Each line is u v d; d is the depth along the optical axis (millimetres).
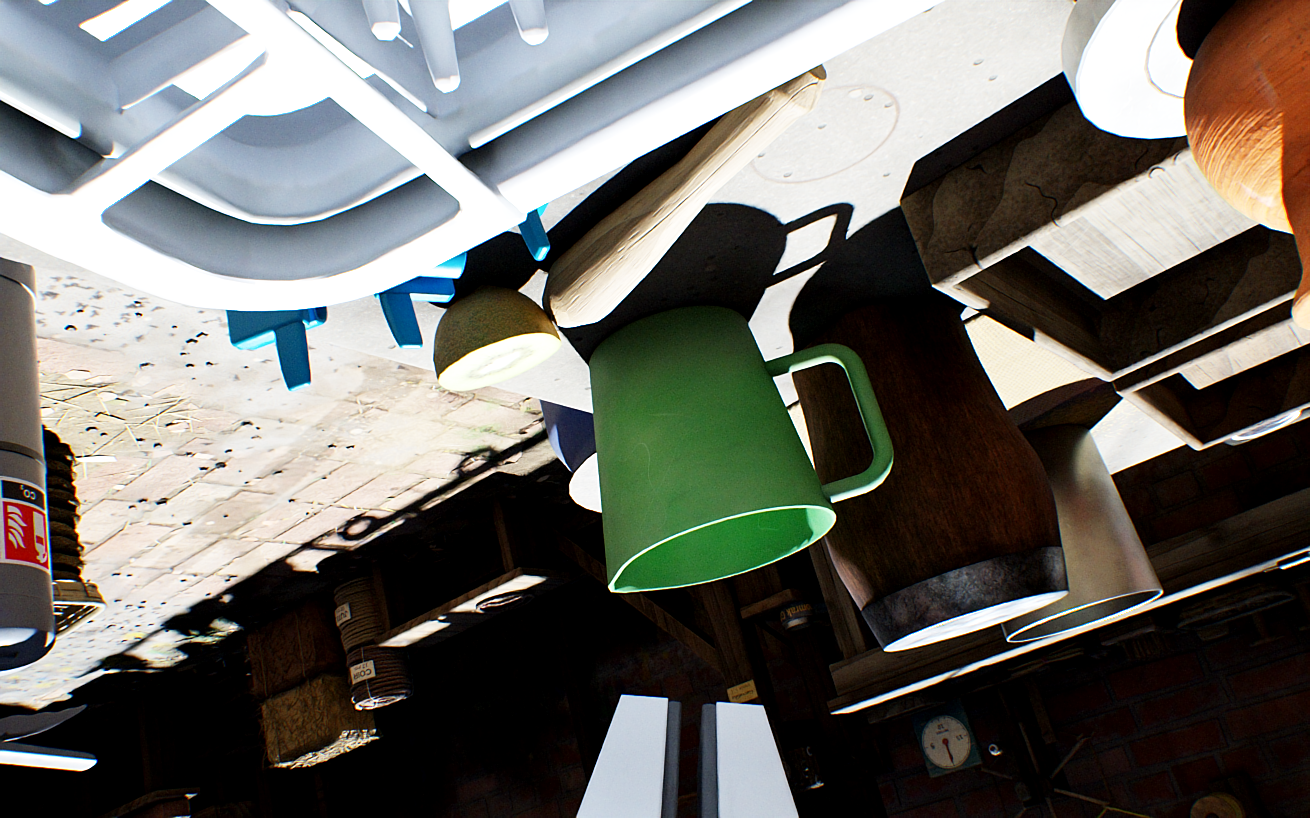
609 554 611
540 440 3028
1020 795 2901
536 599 4107
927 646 2823
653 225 489
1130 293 737
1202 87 377
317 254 365
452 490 3201
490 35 338
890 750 3554
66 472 2387
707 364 596
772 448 581
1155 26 387
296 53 282
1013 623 973
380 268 366
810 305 655
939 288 555
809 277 623
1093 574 937
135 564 3099
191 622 3651
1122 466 1194
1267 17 355
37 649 1605
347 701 3648
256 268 357
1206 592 2624
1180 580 2513
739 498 560
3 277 1760
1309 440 3037
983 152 548
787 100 437
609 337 620
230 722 4388
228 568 3308
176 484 2714
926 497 630
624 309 602
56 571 2273
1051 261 662
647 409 591
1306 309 364
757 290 621
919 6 322
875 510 643
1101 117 432
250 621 3792
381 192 349
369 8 282
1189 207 643
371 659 3555
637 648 4150
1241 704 3033
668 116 338
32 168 297
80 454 2454
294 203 352
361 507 3144
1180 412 949
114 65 311
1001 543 625
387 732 4797
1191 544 2521
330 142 358
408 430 2764
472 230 360
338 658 3673
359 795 4828
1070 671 3157
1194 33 397
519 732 4394
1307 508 2406
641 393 596
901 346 665
